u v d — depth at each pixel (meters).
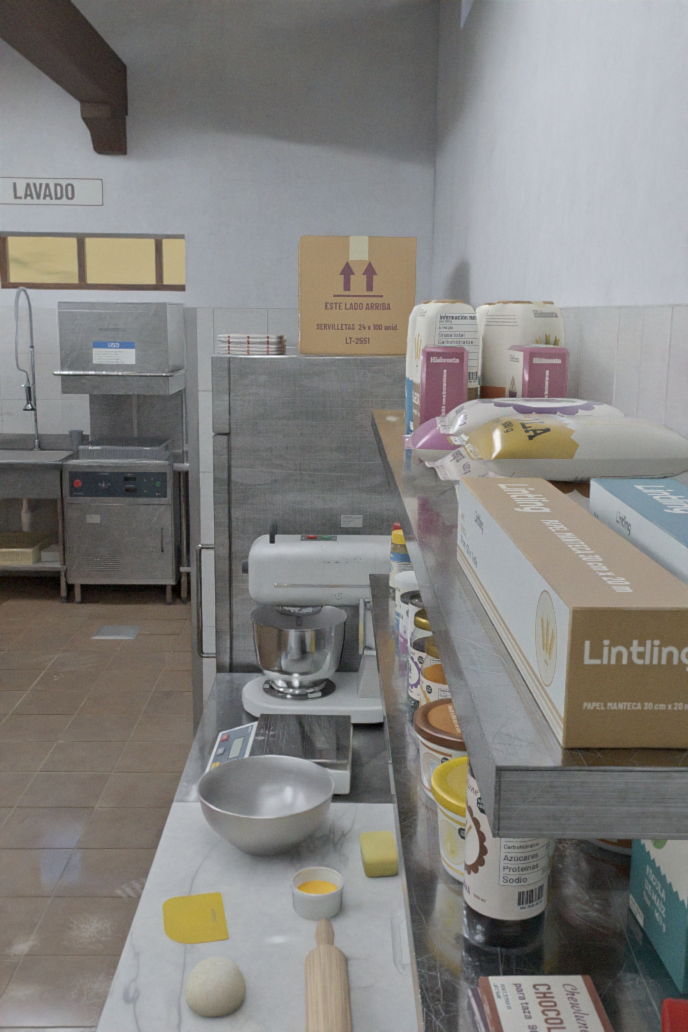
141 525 6.382
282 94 3.658
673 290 1.063
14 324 6.846
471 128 2.701
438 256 3.550
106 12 3.603
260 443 2.618
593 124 1.406
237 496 2.644
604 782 0.393
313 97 3.661
